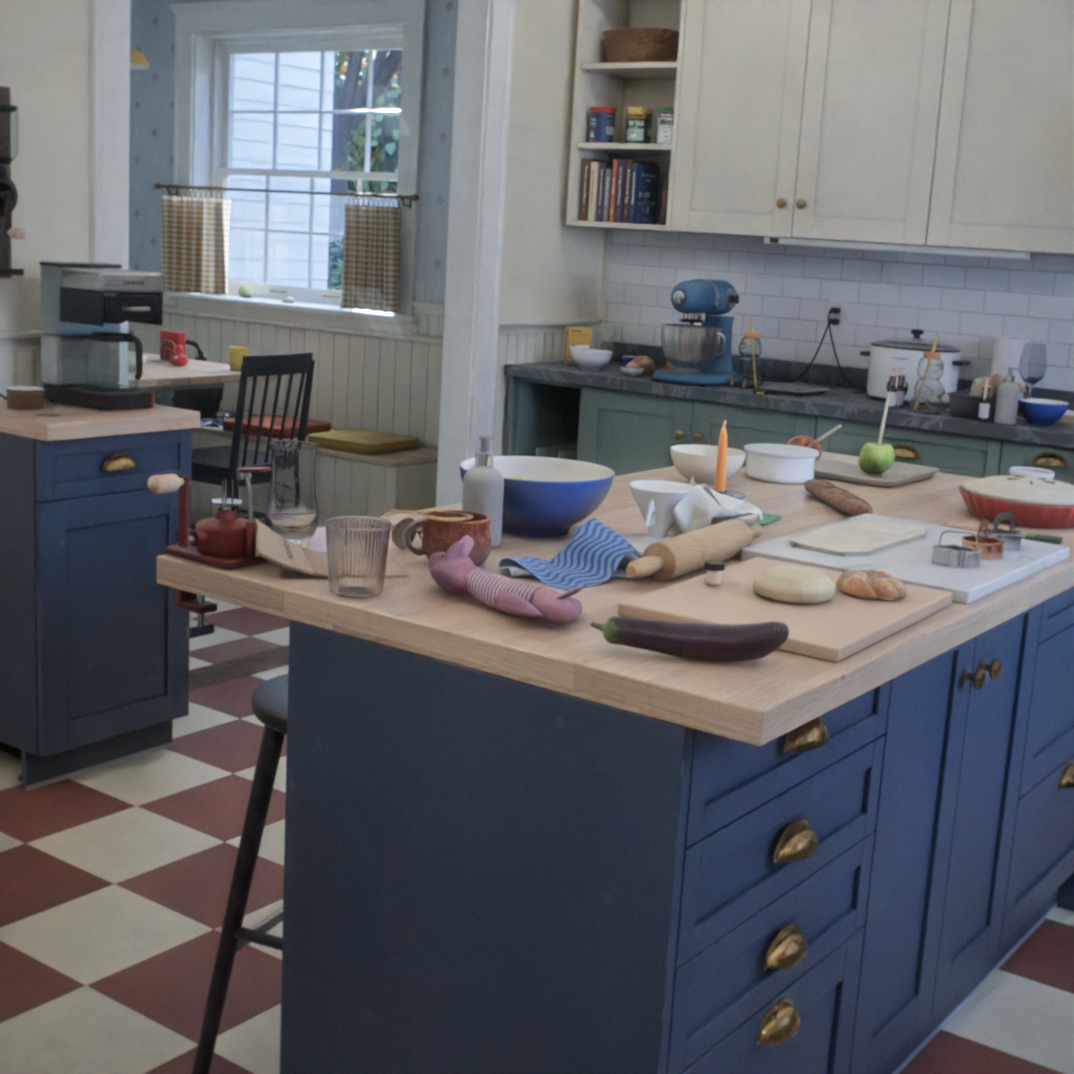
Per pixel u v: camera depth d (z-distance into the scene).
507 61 5.146
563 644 1.754
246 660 4.741
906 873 2.282
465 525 2.080
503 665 1.742
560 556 2.151
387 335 6.487
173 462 3.727
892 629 1.886
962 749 2.385
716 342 5.025
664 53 5.304
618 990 1.704
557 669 1.697
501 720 1.754
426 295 6.379
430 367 6.393
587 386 5.236
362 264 6.432
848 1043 2.173
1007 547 2.389
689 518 2.309
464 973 1.839
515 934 1.783
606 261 5.836
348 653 1.885
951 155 4.663
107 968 2.772
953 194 4.682
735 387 5.039
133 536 3.661
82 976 2.737
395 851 1.881
